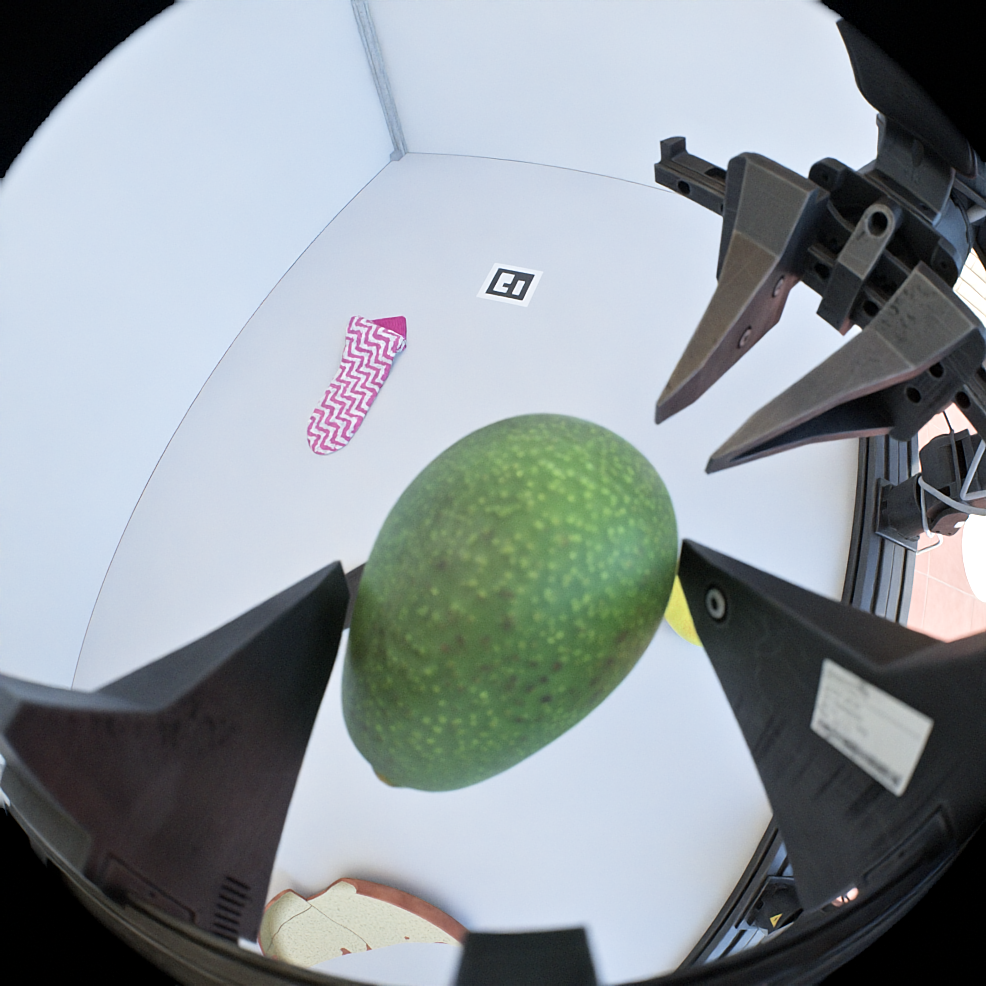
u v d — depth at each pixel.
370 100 0.598
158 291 0.439
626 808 0.351
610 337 0.529
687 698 0.382
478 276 0.587
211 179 0.426
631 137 0.564
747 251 0.098
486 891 0.331
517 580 0.070
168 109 0.296
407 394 0.528
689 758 0.361
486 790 0.370
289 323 0.597
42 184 0.192
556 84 0.518
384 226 0.655
